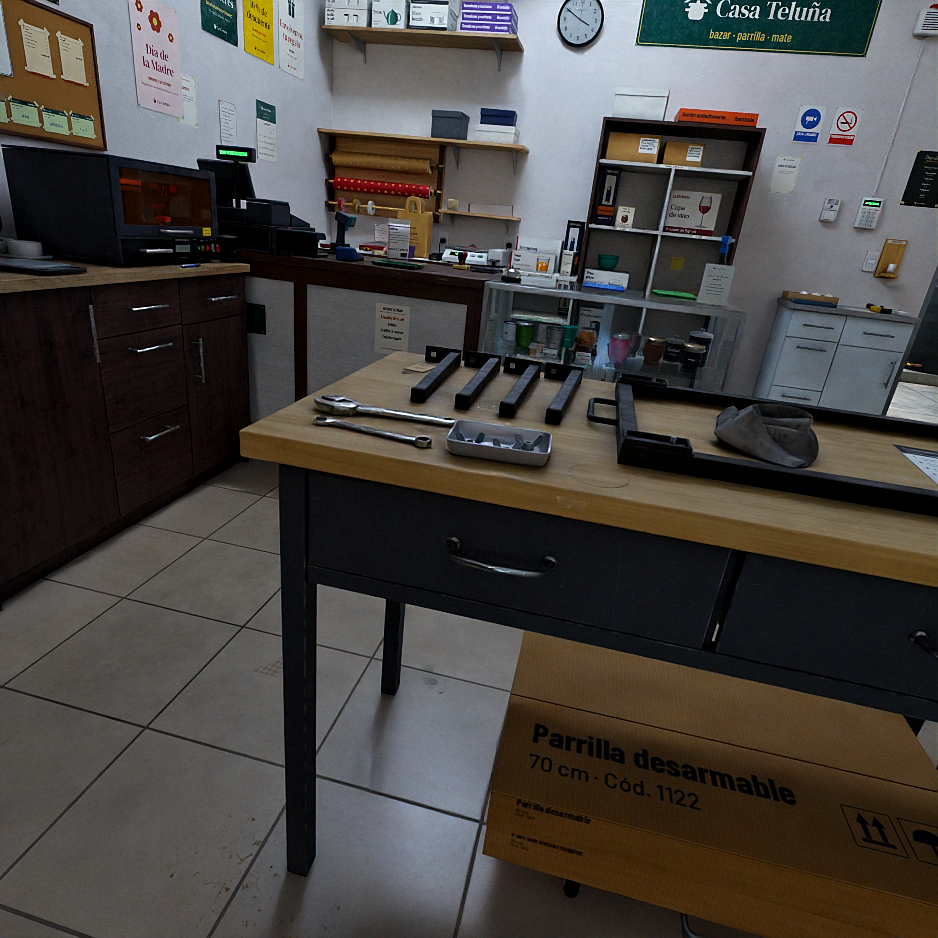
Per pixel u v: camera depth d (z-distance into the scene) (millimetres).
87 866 1100
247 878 1108
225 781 1288
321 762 1356
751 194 3817
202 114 2959
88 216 1946
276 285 2609
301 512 830
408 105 4082
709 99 3692
